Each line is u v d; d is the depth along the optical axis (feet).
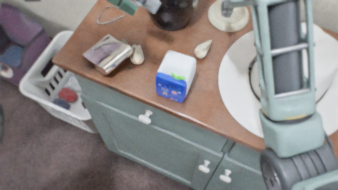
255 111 2.421
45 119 5.211
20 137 5.061
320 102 2.478
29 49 4.651
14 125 5.146
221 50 2.678
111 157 4.972
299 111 1.348
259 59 1.414
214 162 3.135
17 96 5.374
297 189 1.329
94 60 2.475
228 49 2.685
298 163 1.423
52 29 5.318
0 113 1.547
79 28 2.724
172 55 2.281
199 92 2.494
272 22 1.236
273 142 1.456
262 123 1.515
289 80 1.327
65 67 2.568
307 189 1.308
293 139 1.387
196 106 2.439
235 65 2.601
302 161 1.427
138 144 3.880
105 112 3.266
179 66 2.243
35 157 4.929
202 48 2.552
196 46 2.687
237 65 2.602
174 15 2.477
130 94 2.476
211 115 2.410
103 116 3.433
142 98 2.456
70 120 4.921
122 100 2.826
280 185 1.446
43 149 4.990
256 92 2.448
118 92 2.548
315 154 1.440
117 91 2.531
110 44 2.554
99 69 2.480
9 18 5.130
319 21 2.910
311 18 1.195
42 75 5.077
